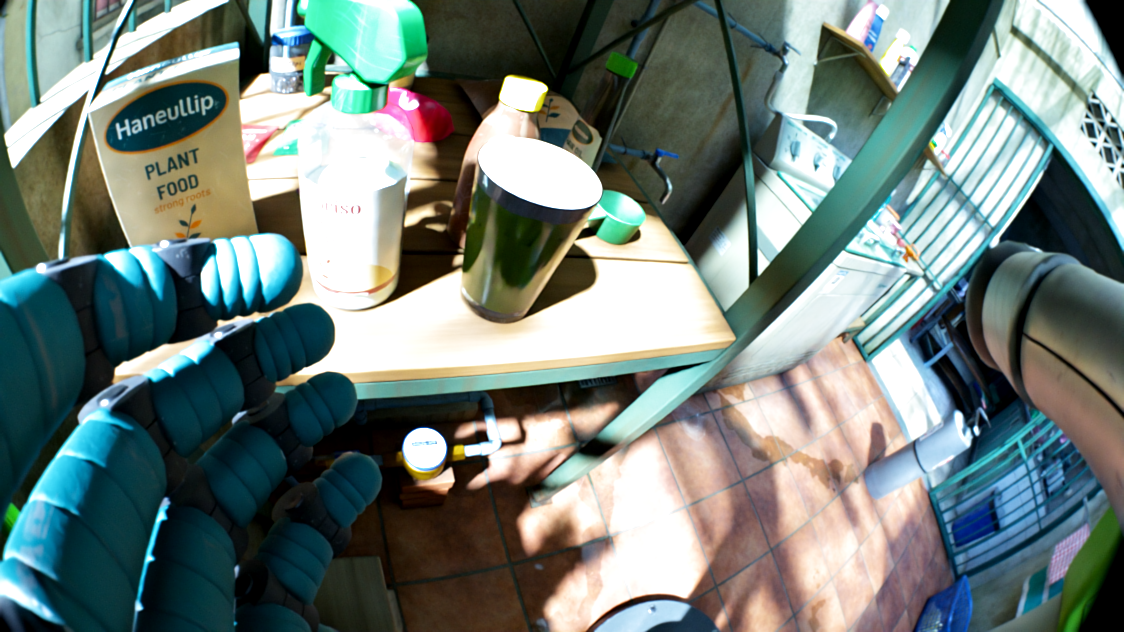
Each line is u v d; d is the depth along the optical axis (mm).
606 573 913
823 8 722
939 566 1158
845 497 1322
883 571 1090
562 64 774
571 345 331
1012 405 1947
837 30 728
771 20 764
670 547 1008
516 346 312
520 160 242
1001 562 769
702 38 802
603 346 342
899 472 1246
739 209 1129
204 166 199
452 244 362
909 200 1755
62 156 124
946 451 1028
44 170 102
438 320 303
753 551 1058
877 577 1063
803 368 1797
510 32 710
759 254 1072
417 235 355
